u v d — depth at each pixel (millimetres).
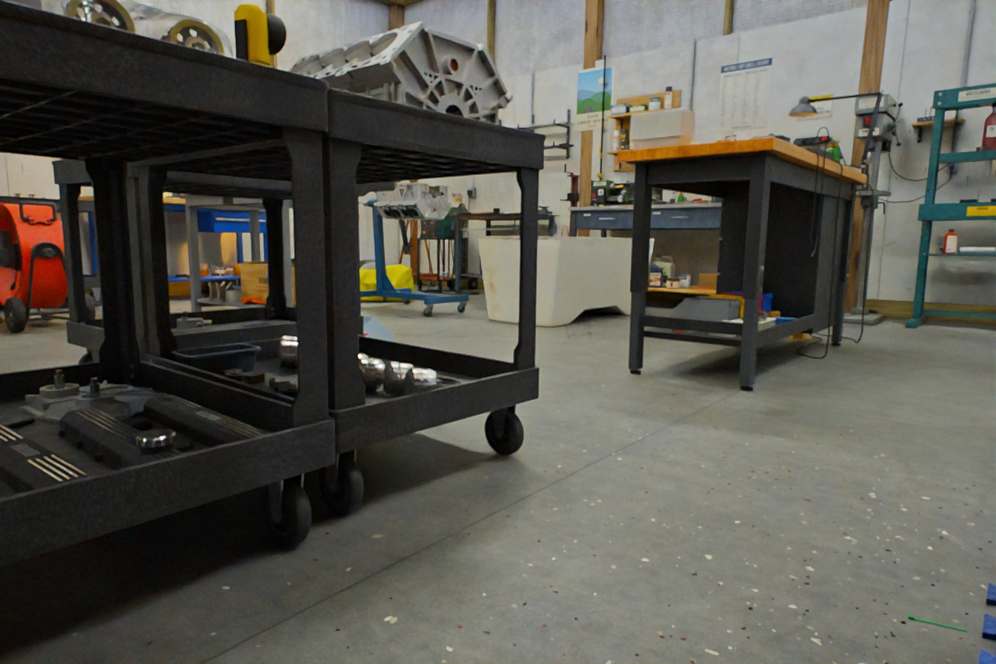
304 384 1152
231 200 4061
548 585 1092
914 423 2132
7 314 3859
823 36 5296
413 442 1848
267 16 1106
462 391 1502
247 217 6263
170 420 1330
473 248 7822
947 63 4824
